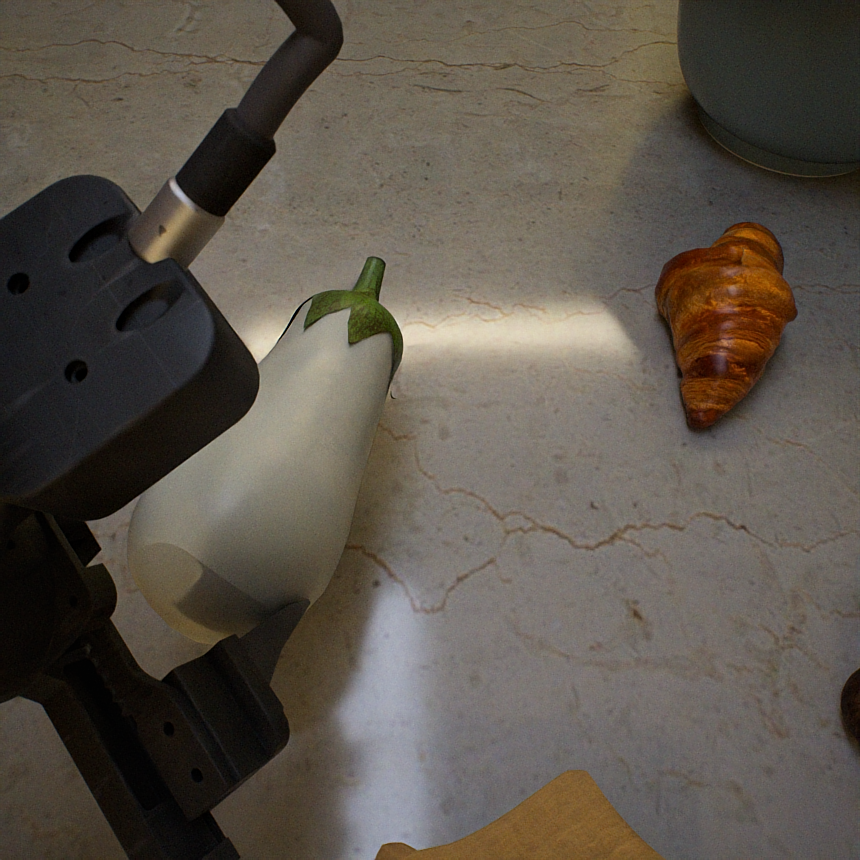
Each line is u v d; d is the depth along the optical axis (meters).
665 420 0.410
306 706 0.324
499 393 0.417
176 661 0.332
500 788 0.309
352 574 0.357
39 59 0.572
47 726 0.316
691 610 0.352
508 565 0.362
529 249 0.478
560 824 0.292
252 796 0.304
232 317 0.440
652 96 0.572
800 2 0.409
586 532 0.373
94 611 0.164
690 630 0.347
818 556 0.370
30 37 0.587
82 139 0.523
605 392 0.419
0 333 0.125
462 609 0.349
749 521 0.379
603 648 0.341
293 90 0.117
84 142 0.521
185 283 0.125
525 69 0.586
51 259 0.128
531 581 0.358
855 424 0.413
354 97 0.559
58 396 0.122
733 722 0.326
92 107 0.542
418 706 0.325
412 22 0.617
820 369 0.433
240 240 0.474
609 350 0.436
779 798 0.310
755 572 0.364
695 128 0.552
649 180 0.519
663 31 0.622
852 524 0.380
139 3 0.619
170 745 0.169
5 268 0.129
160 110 0.543
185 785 0.168
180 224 0.124
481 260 0.472
